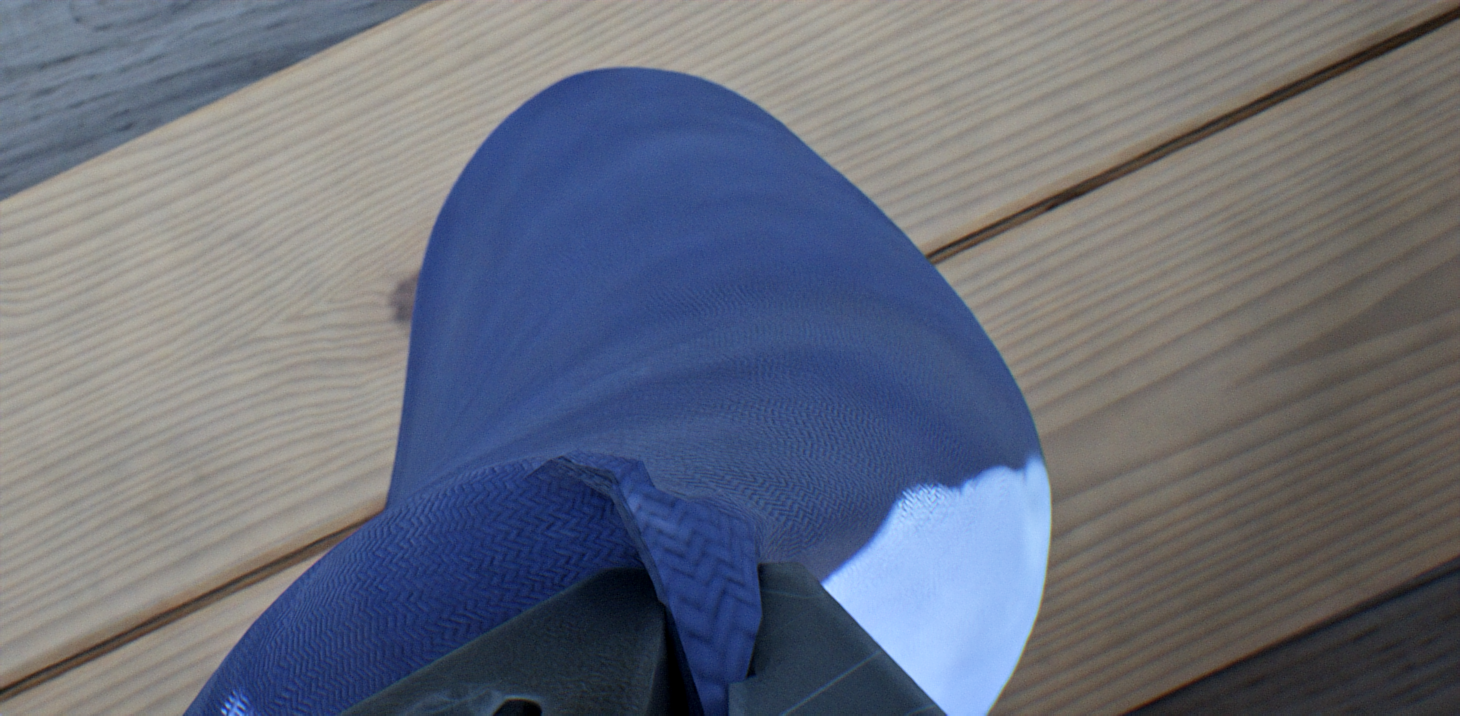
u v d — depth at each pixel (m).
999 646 0.246
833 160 0.667
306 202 0.679
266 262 0.676
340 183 0.680
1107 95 0.664
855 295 0.223
